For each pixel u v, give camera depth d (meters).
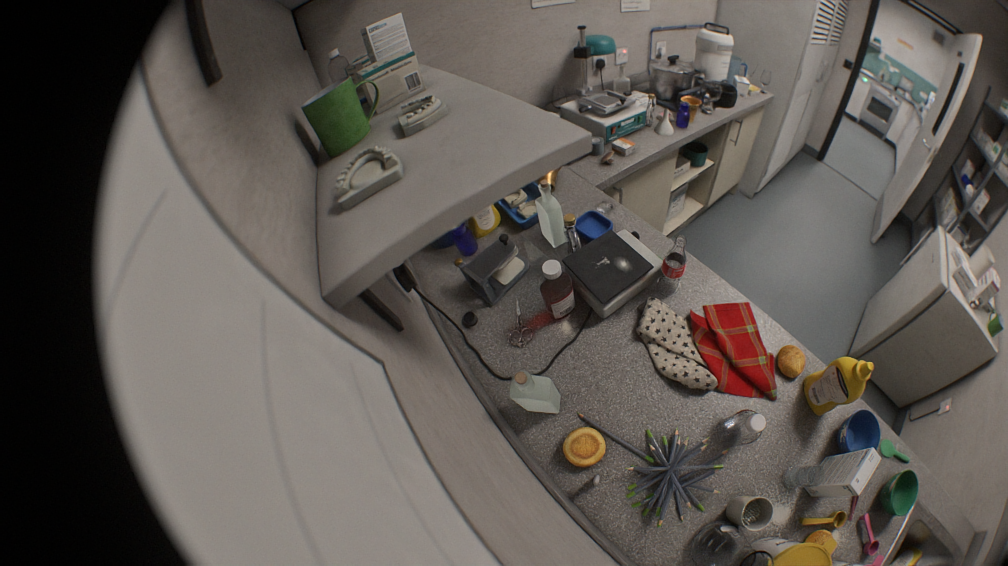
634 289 0.652
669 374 0.567
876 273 1.753
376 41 0.377
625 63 1.336
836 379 0.436
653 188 1.285
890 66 2.455
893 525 0.284
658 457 0.476
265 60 0.156
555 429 0.528
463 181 0.236
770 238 1.975
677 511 0.425
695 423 0.523
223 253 0.063
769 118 1.690
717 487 0.444
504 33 0.870
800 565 0.243
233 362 0.050
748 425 0.403
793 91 1.435
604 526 0.416
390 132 0.321
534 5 0.850
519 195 0.882
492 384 0.582
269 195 0.140
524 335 0.647
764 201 2.211
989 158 0.680
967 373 0.644
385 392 0.170
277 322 0.091
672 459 0.469
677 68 1.162
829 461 0.412
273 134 0.170
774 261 1.853
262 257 0.109
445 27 0.718
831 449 0.447
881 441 0.425
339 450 0.085
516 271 0.733
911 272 1.079
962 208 1.175
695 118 1.226
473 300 0.703
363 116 0.313
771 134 1.752
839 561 0.283
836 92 2.030
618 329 0.650
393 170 0.238
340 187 0.218
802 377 0.554
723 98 1.268
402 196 0.232
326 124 0.265
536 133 0.277
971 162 1.028
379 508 0.081
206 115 0.056
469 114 0.321
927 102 1.697
